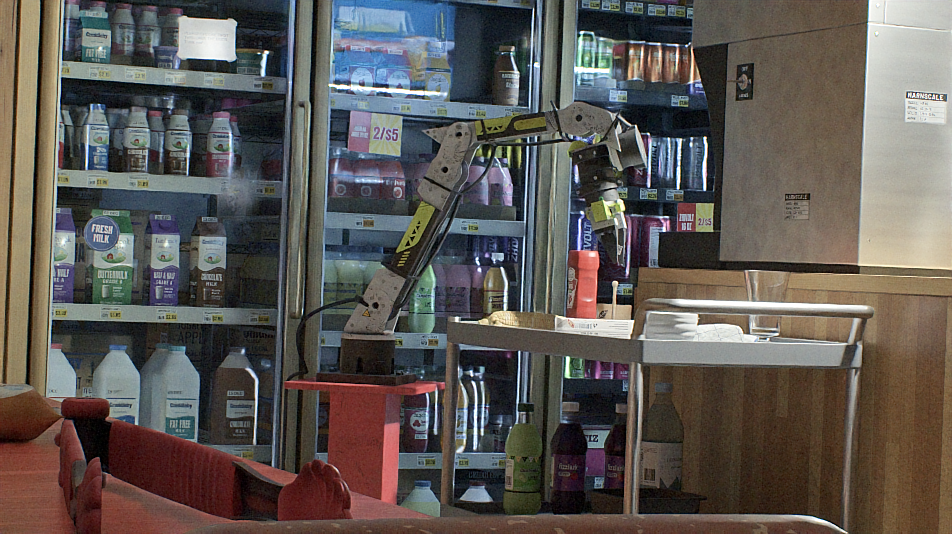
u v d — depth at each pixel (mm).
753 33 4100
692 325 3533
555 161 5524
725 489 4077
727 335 3661
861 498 3674
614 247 3595
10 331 5017
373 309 3708
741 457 4030
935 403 3496
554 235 5530
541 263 5573
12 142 5023
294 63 5293
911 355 3559
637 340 3459
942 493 3471
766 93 4051
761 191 4055
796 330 3875
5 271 5022
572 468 4092
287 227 5294
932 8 3815
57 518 636
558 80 5600
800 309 3511
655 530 407
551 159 5528
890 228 3787
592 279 3990
